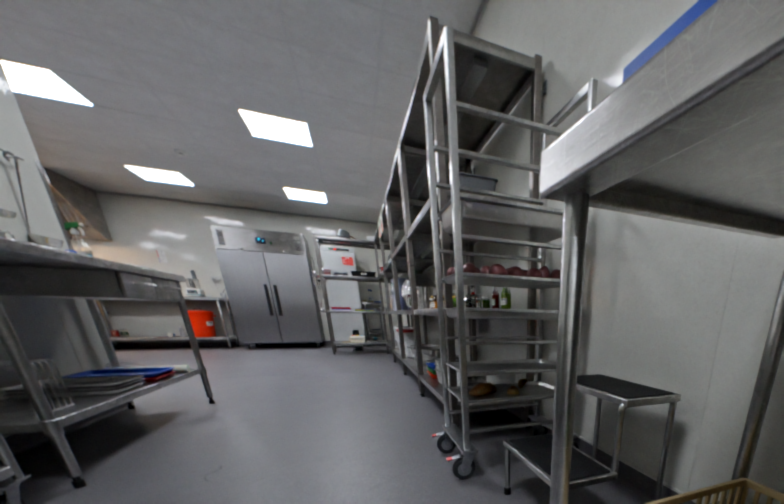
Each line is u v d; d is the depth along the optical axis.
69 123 3.576
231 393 3.006
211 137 3.814
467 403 1.391
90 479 1.452
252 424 2.193
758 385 0.847
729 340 0.994
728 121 0.311
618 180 0.449
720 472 1.075
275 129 3.610
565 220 0.514
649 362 1.281
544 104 1.678
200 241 6.298
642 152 0.372
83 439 1.893
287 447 1.832
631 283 1.312
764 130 0.369
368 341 6.315
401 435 2.042
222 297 6.666
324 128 3.586
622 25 1.192
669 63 0.300
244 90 2.991
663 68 0.306
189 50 2.541
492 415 2.483
